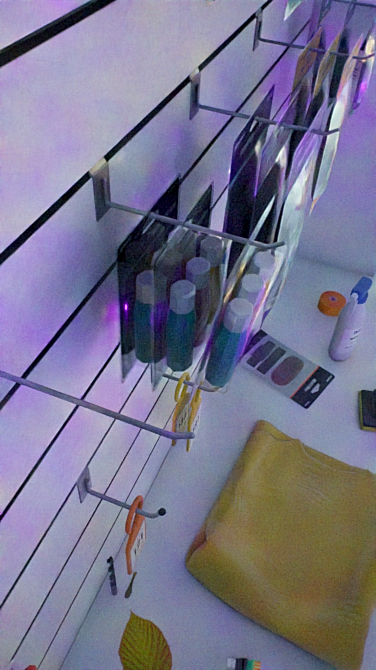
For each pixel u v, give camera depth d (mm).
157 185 604
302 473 1034
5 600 557
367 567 879
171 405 977
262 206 673
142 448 877
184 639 842
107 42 422
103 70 429
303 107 834
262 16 782
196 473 1036
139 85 493
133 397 752
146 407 828
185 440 1085
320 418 1135
